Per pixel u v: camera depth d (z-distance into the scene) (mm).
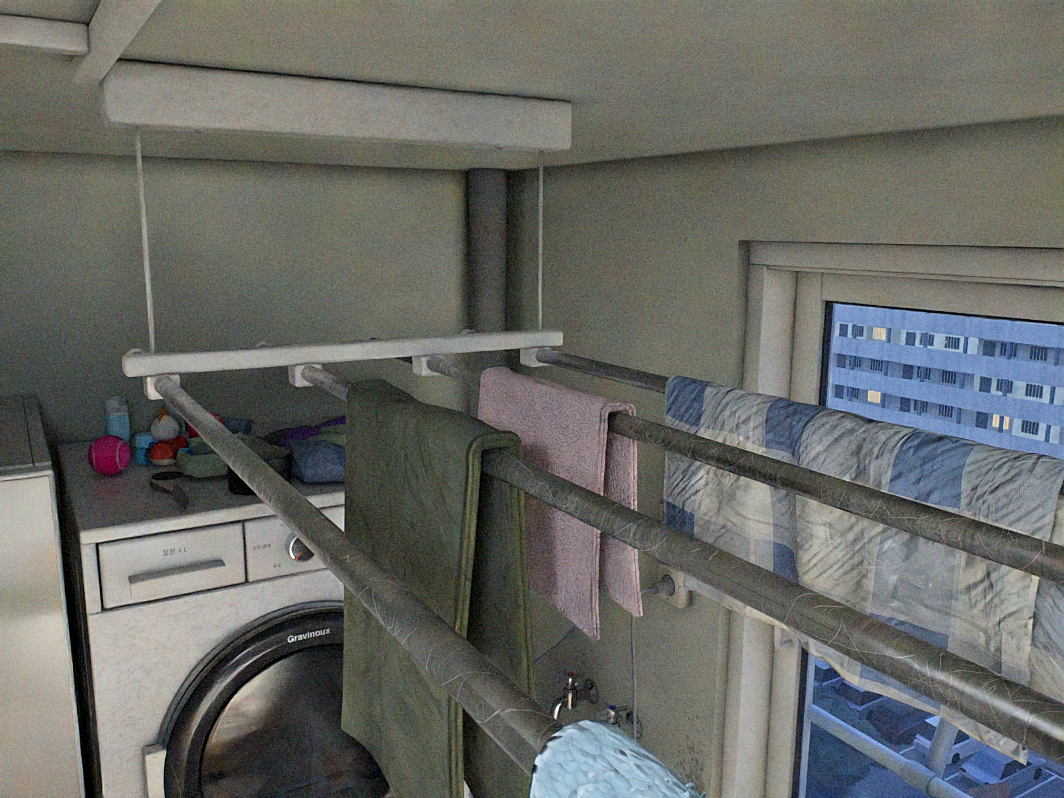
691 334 1610
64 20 581
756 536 701
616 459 670
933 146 1165
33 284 1697
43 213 1686
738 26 583
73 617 1697
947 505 551
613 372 851
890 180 1226
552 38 624
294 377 841
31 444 1299
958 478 541
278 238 1920
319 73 776
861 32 598
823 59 694
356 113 815
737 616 1609
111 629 1267
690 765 1727
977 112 999
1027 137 1059
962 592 553
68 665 1220
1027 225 1069
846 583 625
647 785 197
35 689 1201
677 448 575
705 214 1550
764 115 1040
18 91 896
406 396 656
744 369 1537
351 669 725
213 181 1833
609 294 1817
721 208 1515
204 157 1763
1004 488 516
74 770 1244
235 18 571
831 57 685
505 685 258
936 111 993
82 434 1784
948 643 564
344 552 364
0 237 1657
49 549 1181
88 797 1908
